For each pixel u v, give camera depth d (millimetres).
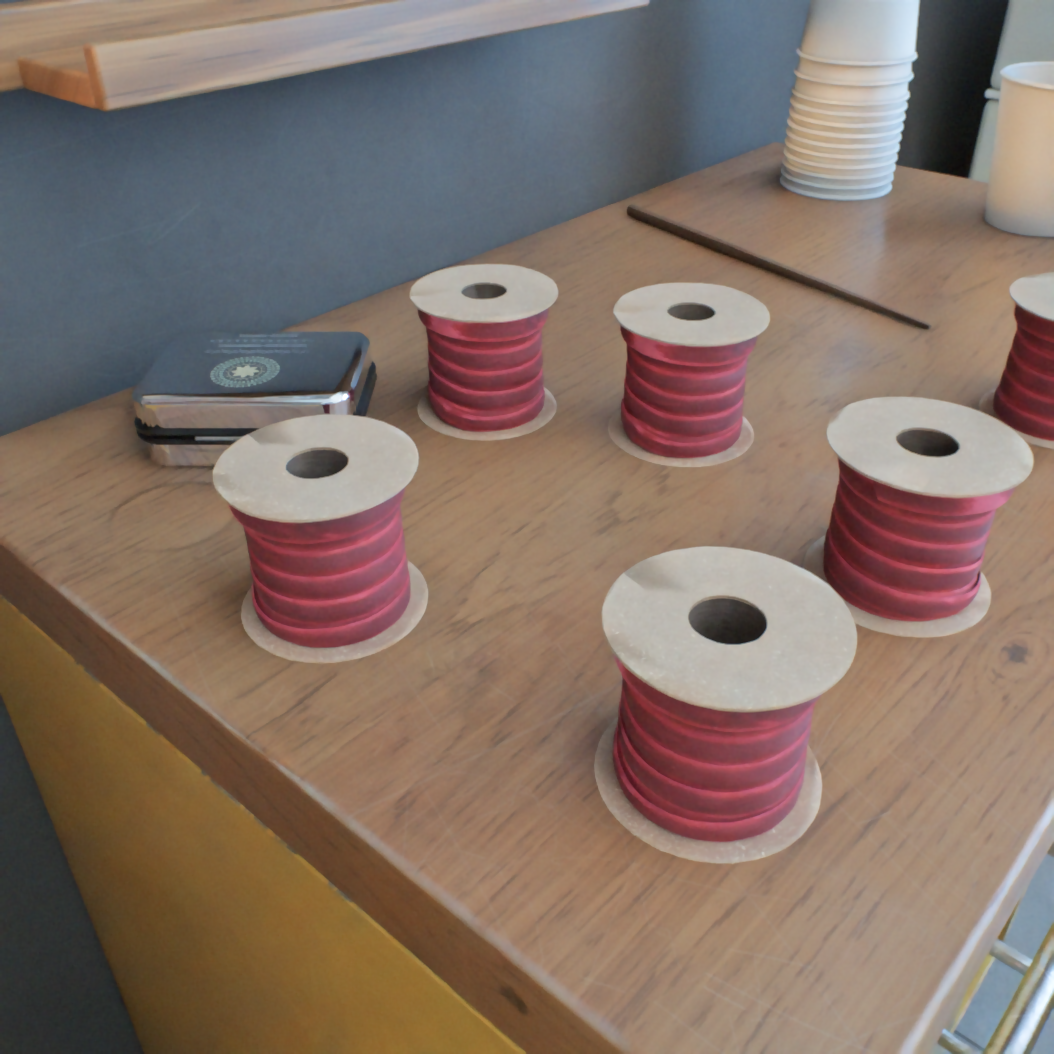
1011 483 317
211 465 436
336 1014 364
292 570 323
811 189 739
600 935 253
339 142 541
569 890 264
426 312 431
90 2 403
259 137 505
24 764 539
